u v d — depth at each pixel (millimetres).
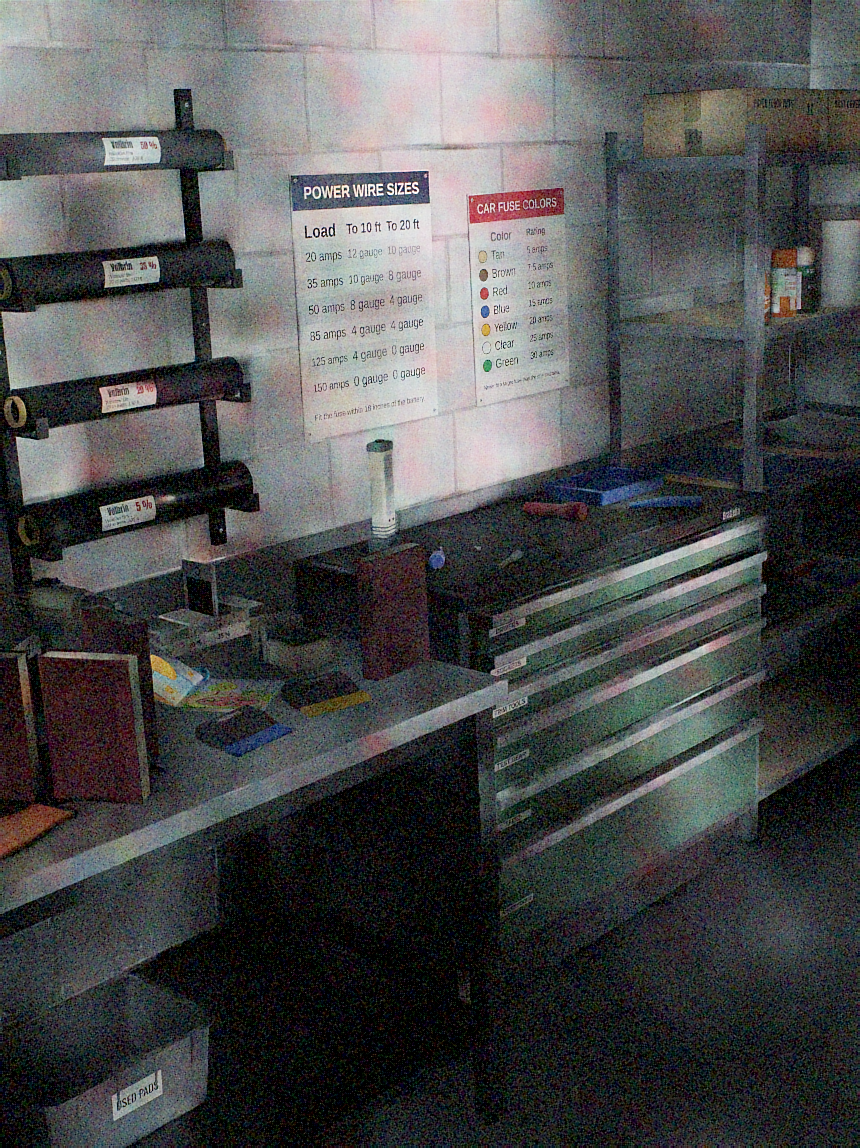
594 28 3737
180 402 2855
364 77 3207
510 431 3732
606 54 3786
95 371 2828
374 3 3196
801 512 4772
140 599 2984
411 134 3333
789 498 4764
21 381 2716
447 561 3154
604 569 3224
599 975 3392
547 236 3715
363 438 3366
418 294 3417
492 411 3671
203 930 3236
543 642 3057
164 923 3153
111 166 2667
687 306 4208
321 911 3495
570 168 3749
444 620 2960
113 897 3044
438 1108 2935
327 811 3354
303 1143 2494
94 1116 2429
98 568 2900
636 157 3938
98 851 2064
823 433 4411
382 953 3347
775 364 4596
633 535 3317
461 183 3473
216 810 2210
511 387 3701
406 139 3324
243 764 2328
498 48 3495
